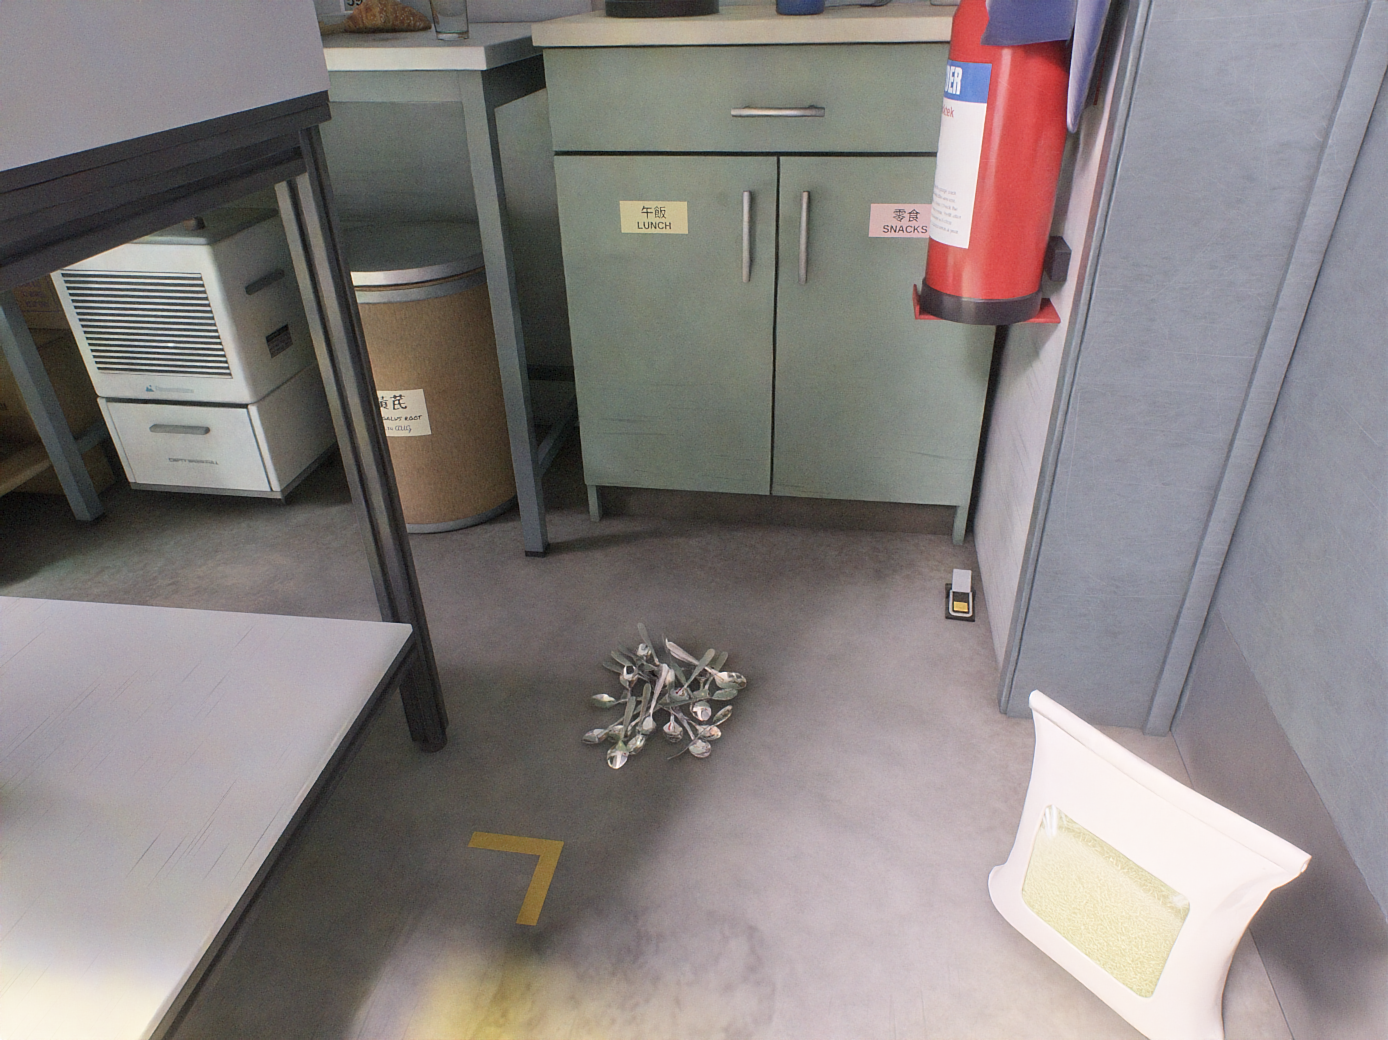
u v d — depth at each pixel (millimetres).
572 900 1097
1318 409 950
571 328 1616
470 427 1745
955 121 1069
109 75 630
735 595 1617
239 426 1790
